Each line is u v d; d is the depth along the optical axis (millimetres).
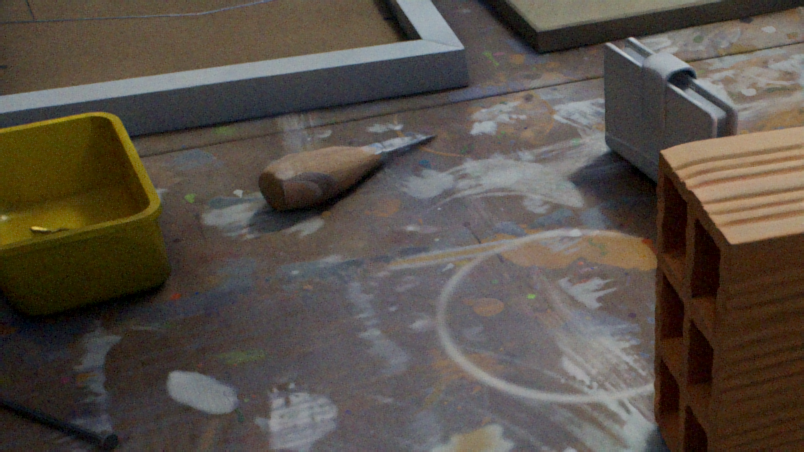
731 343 388
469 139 687
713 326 396
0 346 518
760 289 375
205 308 548
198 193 623
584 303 571
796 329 396
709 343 428
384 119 698
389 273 579
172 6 778
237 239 593
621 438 499
